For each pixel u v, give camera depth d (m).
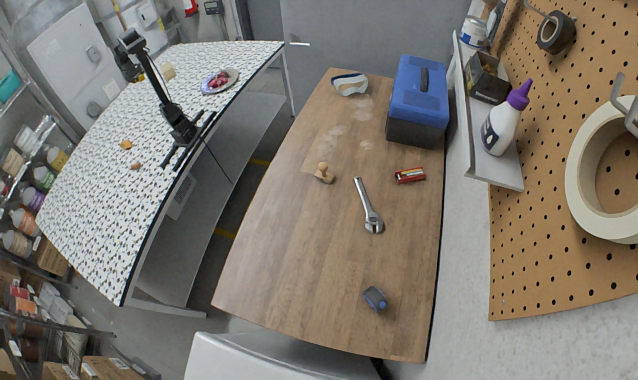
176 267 1.105
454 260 0.585
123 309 1.031
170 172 0.847
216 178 1.447
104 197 0.715
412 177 0.787
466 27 0.491
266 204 0.699
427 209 0.762
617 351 0.114
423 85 0.786
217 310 1.228
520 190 0.307
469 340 0.384
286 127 2.055
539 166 0.276
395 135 0.854
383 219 0.726
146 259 1.077
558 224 0.219
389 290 0.620
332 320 0.561
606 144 0.150
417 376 0.576
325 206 0.723
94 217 0.655
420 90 0.792
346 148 0.848
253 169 1.789
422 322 0.584
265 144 1.930
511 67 0.392
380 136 0.898
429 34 0.985
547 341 0.204
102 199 0.708
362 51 1.132
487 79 0.360
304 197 0.729
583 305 0.154
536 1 0.290
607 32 0.148
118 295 0.543
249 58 1.346
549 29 0.235
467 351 0.375
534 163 0.289
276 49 1.425
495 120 0.296
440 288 0.630
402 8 0.898
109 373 0.548
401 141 0.878
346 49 1.133
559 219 0.219
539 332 0.223
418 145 0.881
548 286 0.209
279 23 2.008
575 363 0.153
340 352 1.061
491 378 0.275
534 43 0.306
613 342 0.122
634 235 0.099
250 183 1.722
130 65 0.713
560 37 0.206
